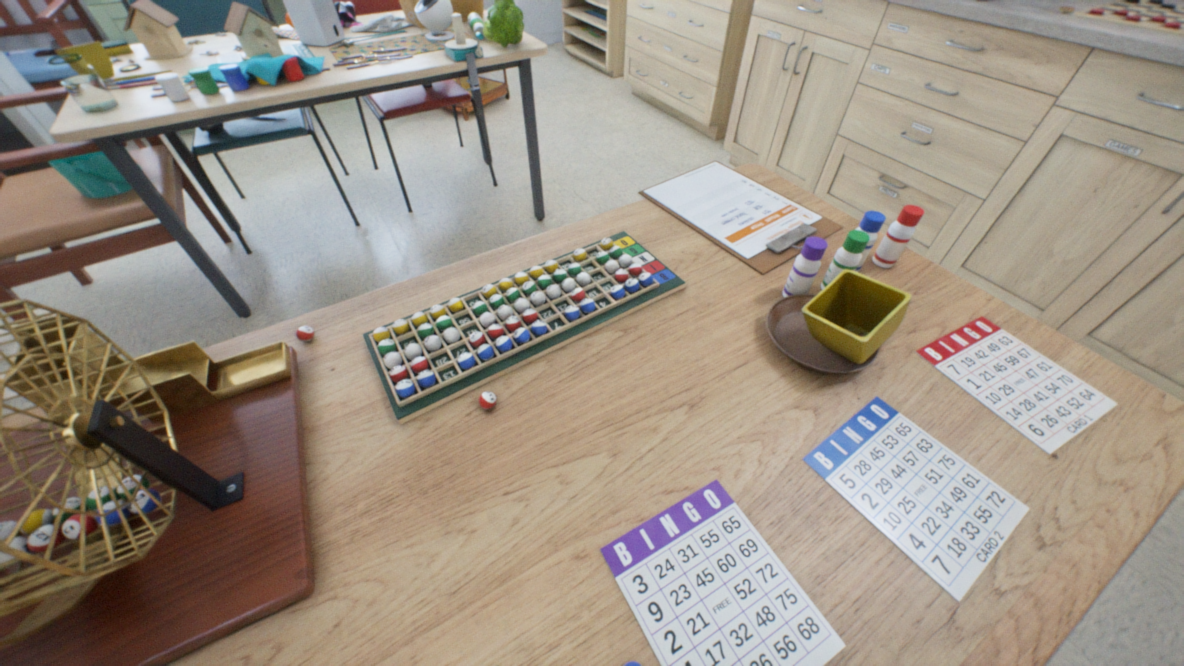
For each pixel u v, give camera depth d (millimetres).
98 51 1319
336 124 2907
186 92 1258
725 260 768
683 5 2454
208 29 1799
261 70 1300
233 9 1414
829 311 614
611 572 438
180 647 379
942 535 459
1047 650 395
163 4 1709
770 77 2042
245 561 423
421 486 497
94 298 1786
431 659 391
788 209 866
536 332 621
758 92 2126
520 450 527
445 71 1479
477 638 402
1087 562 443
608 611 416
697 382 593
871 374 602
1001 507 478
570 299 675
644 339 645
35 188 1473
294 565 421
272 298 1784
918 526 465
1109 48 1149
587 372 605
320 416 559
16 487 473
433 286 724
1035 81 1306
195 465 446
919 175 1662
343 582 432
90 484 448
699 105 2642
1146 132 1170
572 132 2819
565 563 444
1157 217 1204
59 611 357
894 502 482
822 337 593
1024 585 430
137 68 1435
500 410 564
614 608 417
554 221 2148
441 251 1990
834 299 607
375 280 1857
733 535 459
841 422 552
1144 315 1300
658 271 730
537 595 425
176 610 396
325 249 2002
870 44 1637
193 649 388
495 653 394
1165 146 1148
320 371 607
